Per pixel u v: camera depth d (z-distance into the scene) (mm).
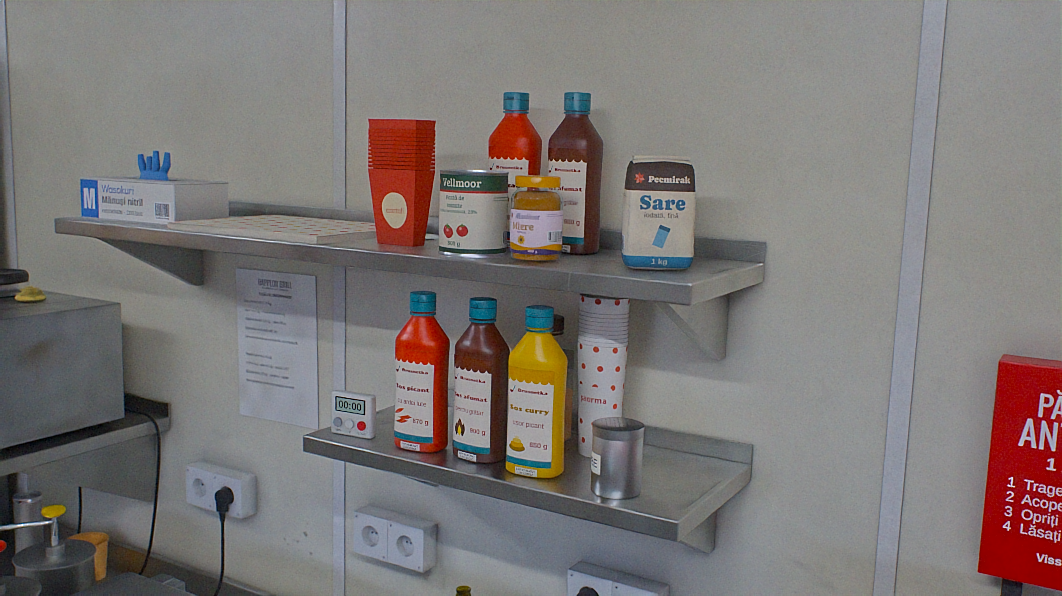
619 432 1317
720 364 1508
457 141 1702
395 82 1754
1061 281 1264
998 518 1285
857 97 1363
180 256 1999
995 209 1292
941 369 1348
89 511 2344
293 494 1998
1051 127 1250
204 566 2160
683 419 1549
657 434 1568
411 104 1742
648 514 1283
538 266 1334
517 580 1744
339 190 1843
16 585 1780
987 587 1351
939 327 1344
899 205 1352
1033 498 1261
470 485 1420
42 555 1907
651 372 1567
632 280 1254
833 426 1431
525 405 1395
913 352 1361
